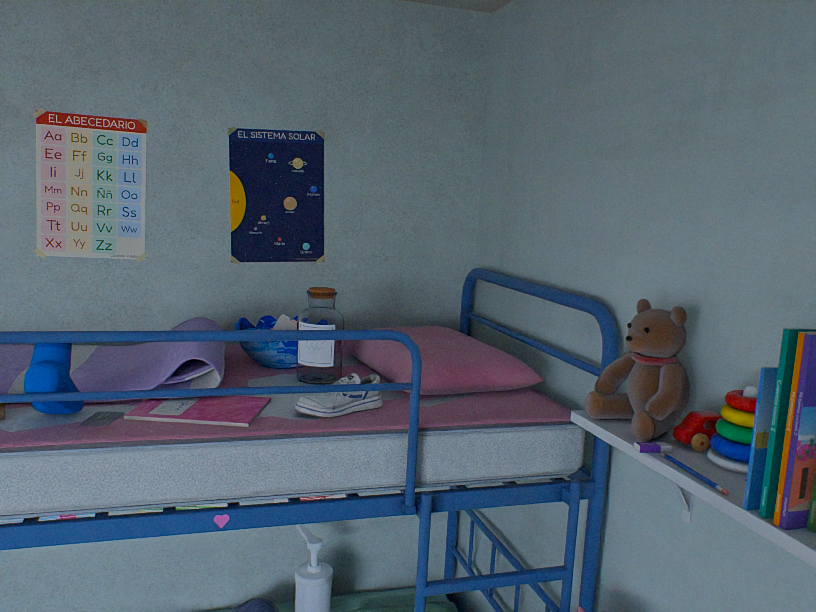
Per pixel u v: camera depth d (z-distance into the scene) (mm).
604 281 1777
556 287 2004
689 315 1479
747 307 1327
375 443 1530
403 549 2653
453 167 2480
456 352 1875
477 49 2439
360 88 2343
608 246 1761
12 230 2107
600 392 1446
